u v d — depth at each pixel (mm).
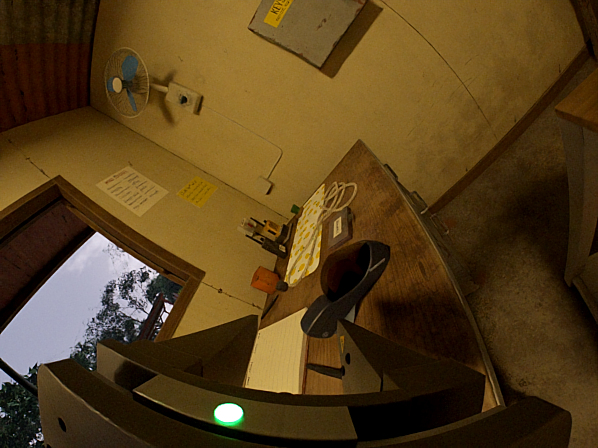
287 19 457
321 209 674
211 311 570
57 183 454
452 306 144
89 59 587
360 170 538
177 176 889
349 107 700
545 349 204
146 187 732
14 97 311
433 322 153
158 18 496
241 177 1024
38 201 389
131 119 857
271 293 660
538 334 245
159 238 631
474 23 329
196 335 65
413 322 176
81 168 564
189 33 554
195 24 528
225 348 59
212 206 895
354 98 671
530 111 424
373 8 420
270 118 791
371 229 355
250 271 771
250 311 647
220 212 899
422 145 724
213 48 601
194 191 889
